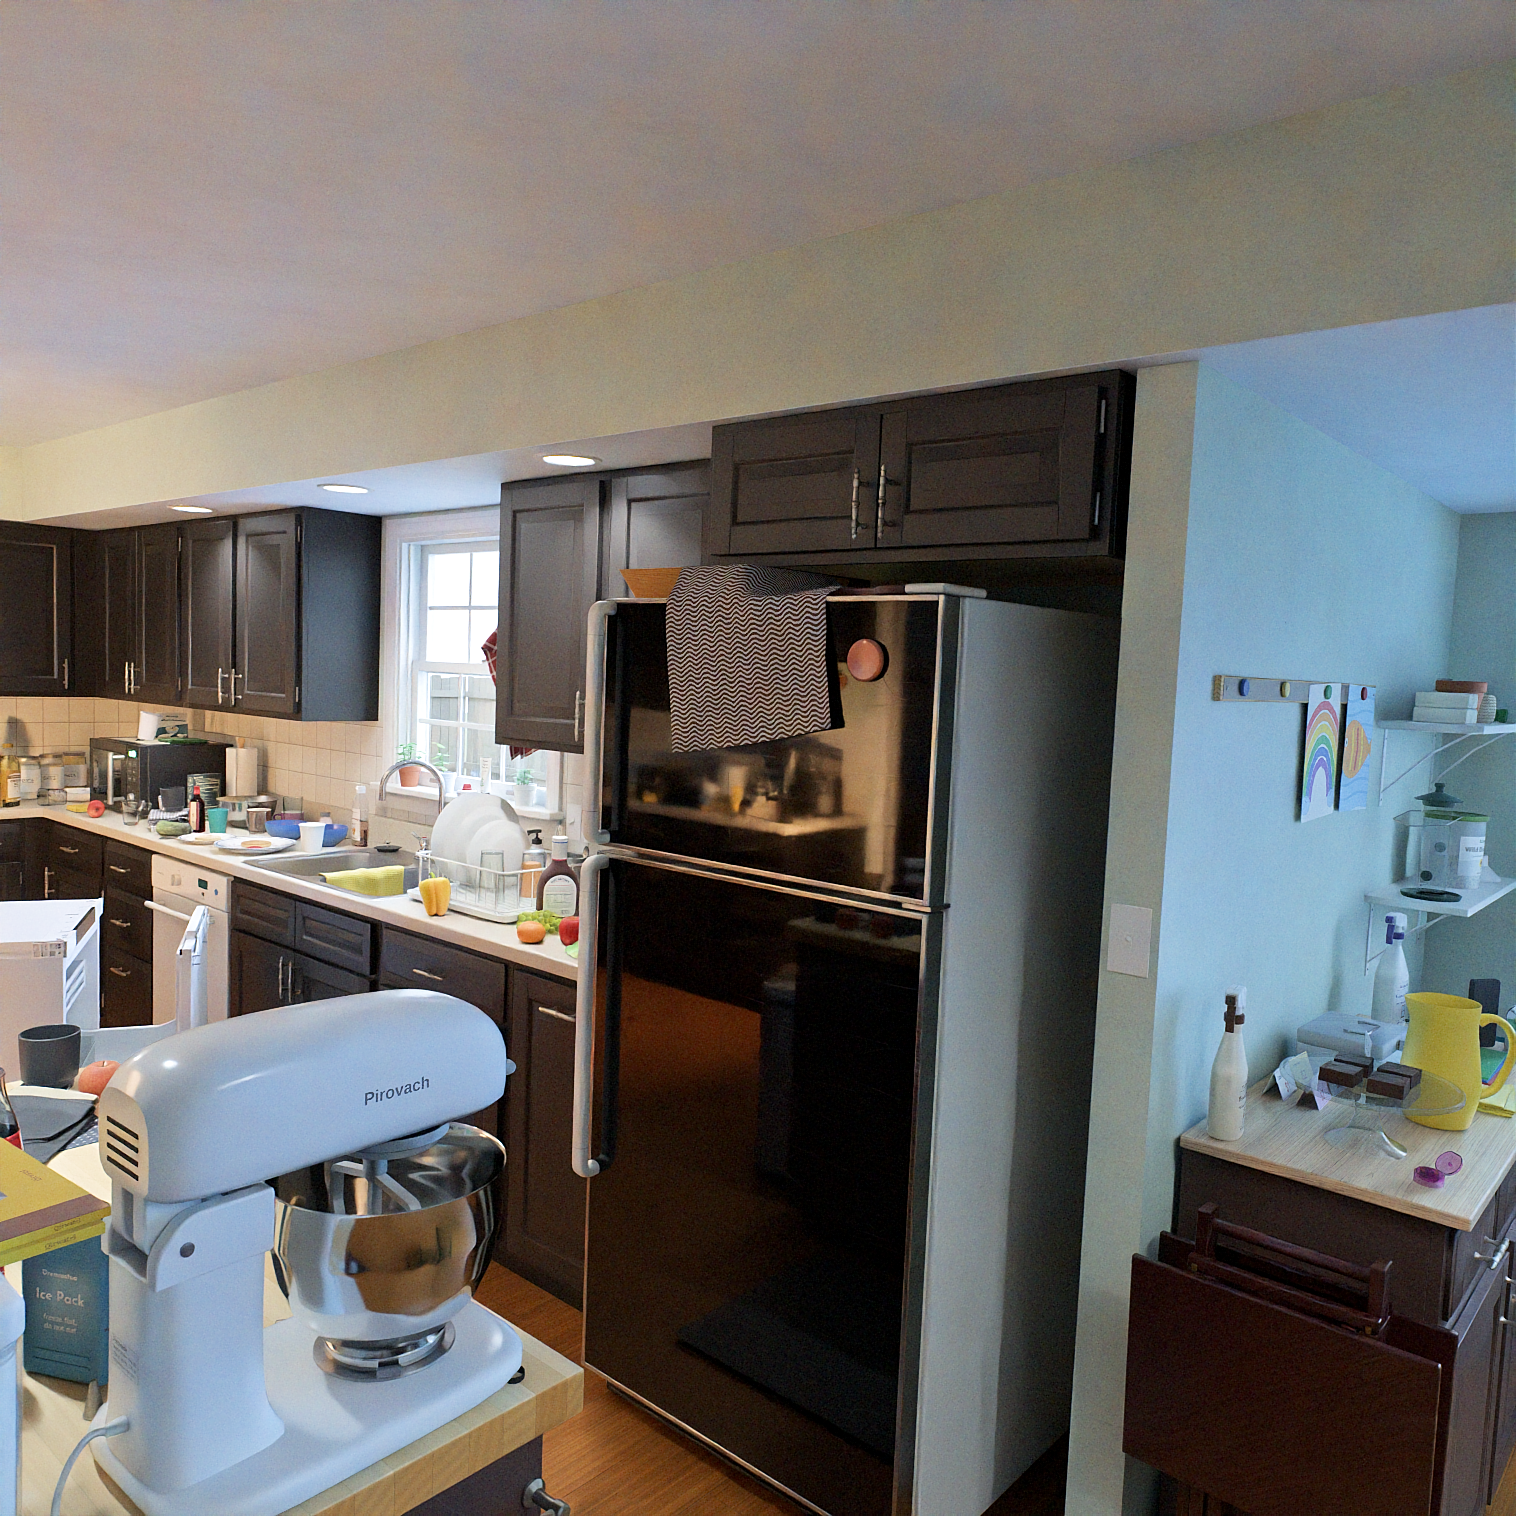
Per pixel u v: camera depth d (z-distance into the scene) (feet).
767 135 6.018
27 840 16.535
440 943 10.508
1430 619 10.305
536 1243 9.636
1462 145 5.140
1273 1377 5.815
